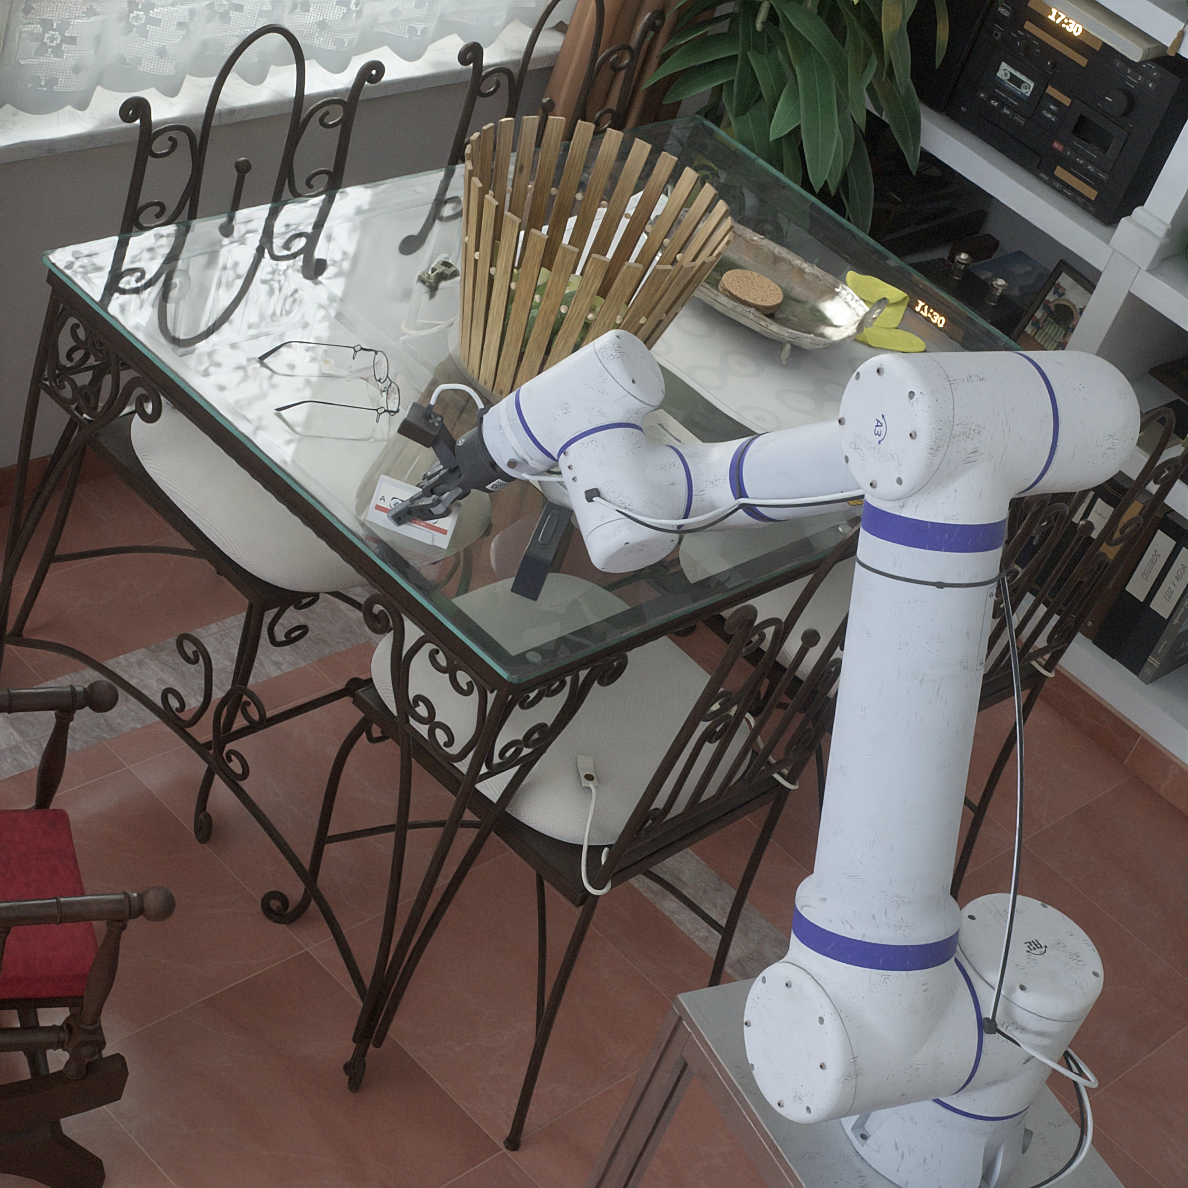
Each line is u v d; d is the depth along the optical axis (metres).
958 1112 2.574
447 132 4.256
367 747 3.843
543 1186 3.284
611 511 2.760
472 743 2.964
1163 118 4.076
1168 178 4.074
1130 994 3.929
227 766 3.347
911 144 4.232
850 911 2.402
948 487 2.280
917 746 2.349
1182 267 4.172
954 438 2.252
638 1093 2.824
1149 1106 3.745
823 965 2.417
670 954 3.690
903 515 2.299
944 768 2.364
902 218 4.585
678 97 4.194
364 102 4.052
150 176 3.805
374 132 4.118
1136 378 4.433
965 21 4.267
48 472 3.495
